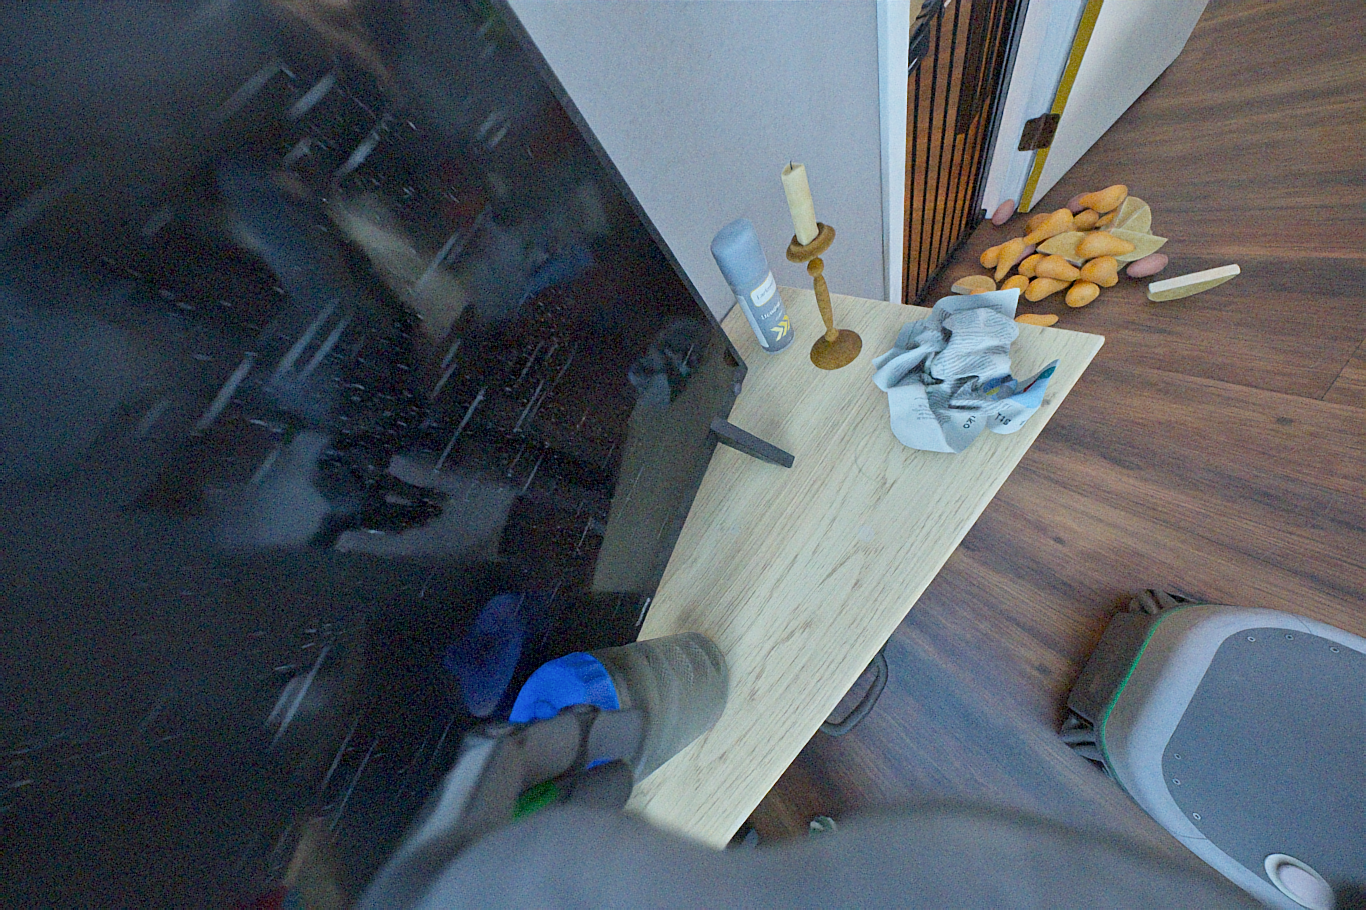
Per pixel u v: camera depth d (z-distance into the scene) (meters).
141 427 0.077
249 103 0.080
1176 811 0.402
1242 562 0.580
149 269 0.074
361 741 0.128
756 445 0.304
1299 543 0.555
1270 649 0.411
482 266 0.129
